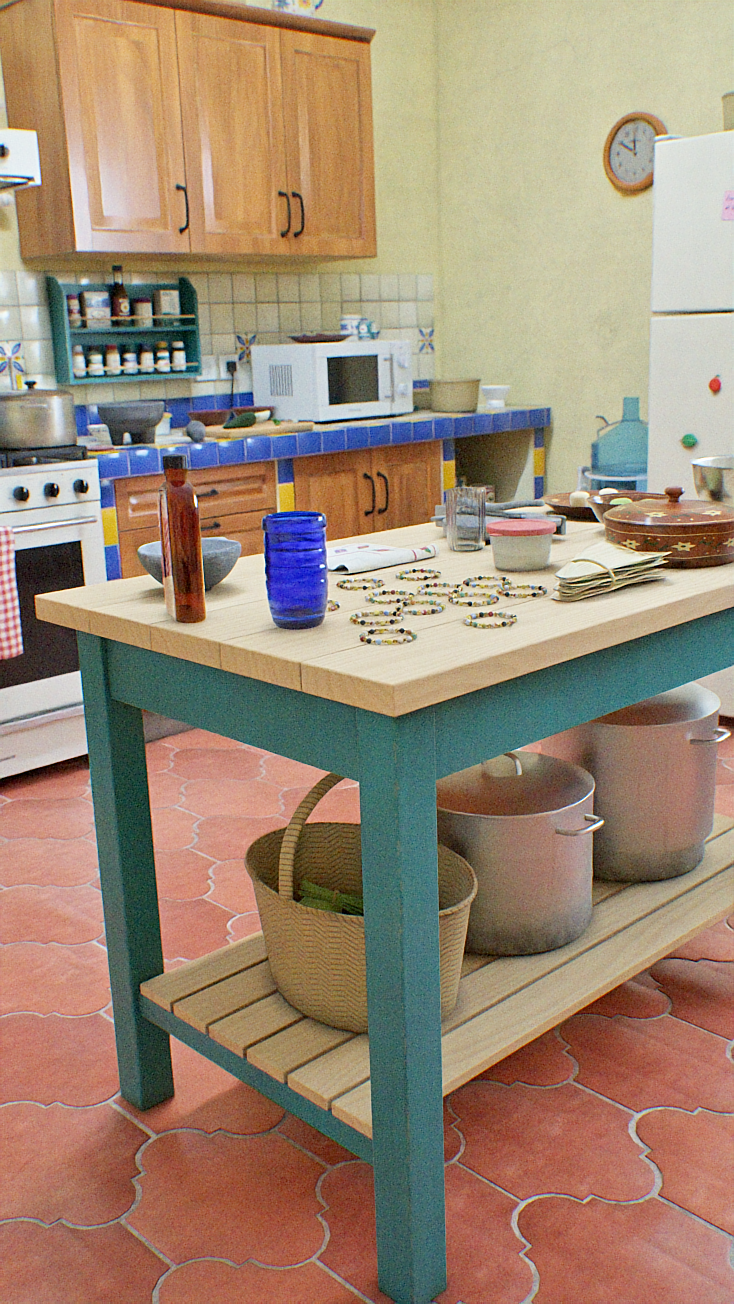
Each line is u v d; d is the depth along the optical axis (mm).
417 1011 1457
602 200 4476
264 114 3988
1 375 3849
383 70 4721
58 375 3962
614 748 2130
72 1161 1864
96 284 4013
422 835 1412
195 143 3820
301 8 4141
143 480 3587
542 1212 1720
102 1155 1875
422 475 4389
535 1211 1723
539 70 4561
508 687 1494
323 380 4198
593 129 4445
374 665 1359
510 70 4653
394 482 4294
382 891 1424
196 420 4142
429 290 5064
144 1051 1958
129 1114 1977
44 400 3323
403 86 4803
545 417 4755
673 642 1733
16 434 3333
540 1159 1830
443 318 5138
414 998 1449
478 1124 1916
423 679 1312
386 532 2269
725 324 3467
